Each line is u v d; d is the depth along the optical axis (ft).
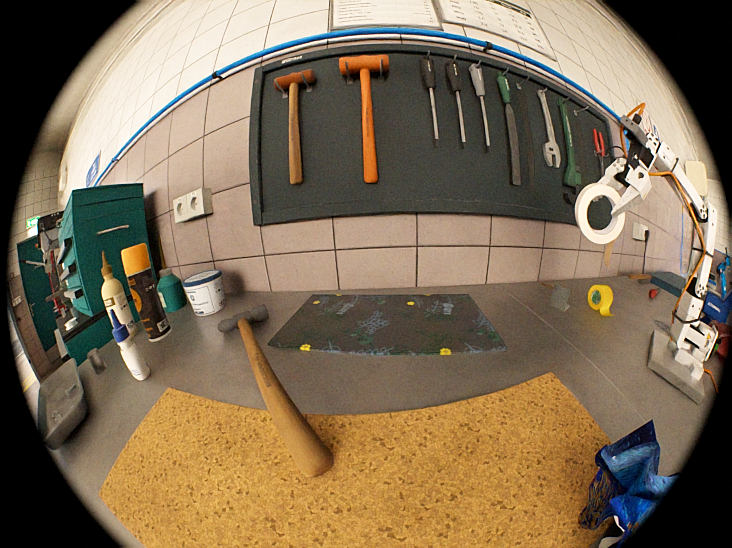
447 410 0.555
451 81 1.012
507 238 1.532
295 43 0.885
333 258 1.650
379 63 0.931
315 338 0.999
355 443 0.471
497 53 0.888
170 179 1.380
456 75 0.962
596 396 0.388
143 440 0.266
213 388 0.628
